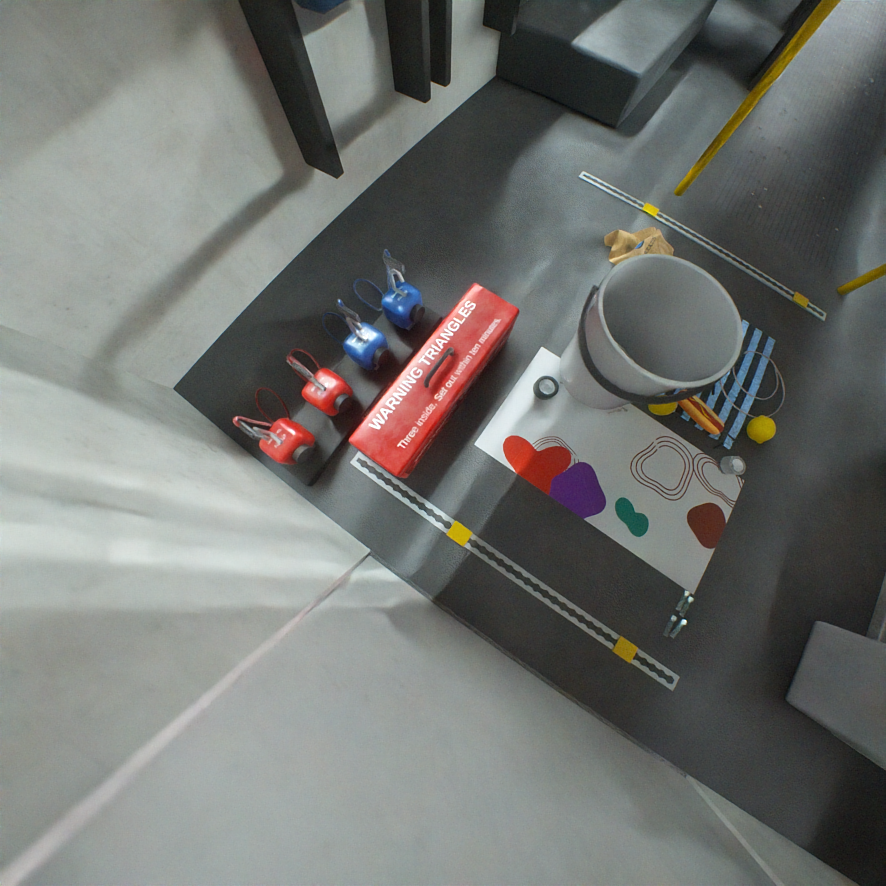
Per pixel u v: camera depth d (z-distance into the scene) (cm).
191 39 35.1
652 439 64.2
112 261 43.4
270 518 42.9
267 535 38.0
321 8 35.0
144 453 34.9
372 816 16.3
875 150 88.6
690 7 80.8
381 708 24.8
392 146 77.0
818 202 81.4
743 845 38.0
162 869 9.7
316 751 18.0
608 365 46.9
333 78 53.7
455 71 77.2
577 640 55.5
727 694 53.1
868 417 66.0
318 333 69.2
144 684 14.6
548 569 58.4
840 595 57.0
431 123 83.0
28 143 29.3
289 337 68.9
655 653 54.9
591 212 78.1
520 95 89.2
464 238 75.5
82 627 14.9
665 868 25.4
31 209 32.7
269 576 30.7
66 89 29.2
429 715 27.6
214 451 50.8
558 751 34.7
